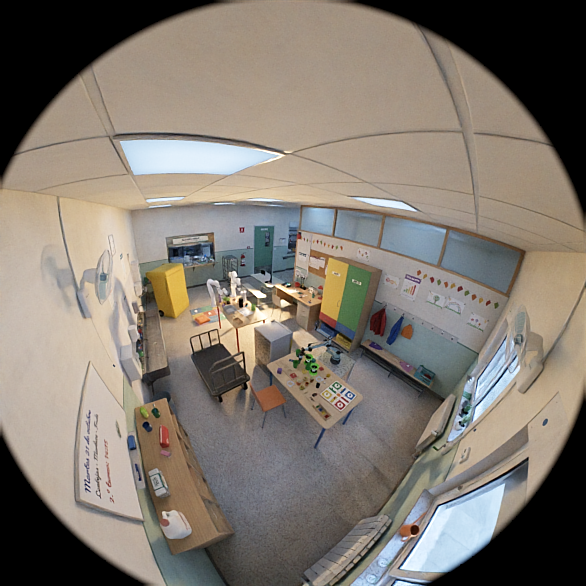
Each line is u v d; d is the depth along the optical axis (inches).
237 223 256.30
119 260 95.48
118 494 20.25
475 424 37.91
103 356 45.70
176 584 12.20
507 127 4.71
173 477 39.29
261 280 222.37
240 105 10.82
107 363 47.29
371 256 135.09
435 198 34.04
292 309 218.48
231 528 44.93
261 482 66.82
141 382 82.50
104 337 50.88
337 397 83.57
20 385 10.75
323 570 25.18
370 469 71.87
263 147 21.67
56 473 10.13
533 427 14.38
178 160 23.89
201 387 113.28
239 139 18.65
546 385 16.12
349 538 37.38
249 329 177.50
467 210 33.43
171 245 213.71
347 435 90.52
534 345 21.25
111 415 35.81
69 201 30.98
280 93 9.21
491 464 21.51
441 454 47.69
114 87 4.92
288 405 108.28
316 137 17.26
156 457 43.32
